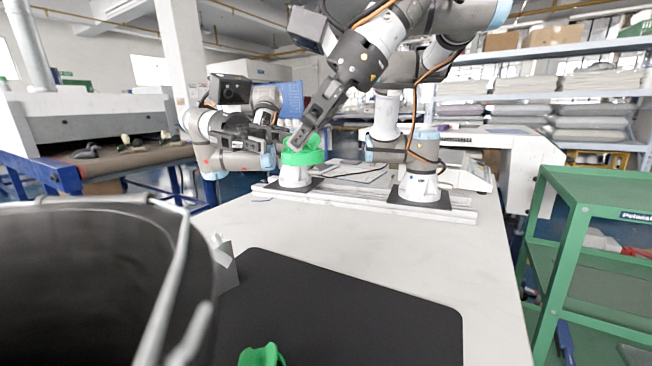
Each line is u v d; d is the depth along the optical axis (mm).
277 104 677
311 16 304
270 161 550
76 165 1604
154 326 77
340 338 367
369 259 555
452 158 1003
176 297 100
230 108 450
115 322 206
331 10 8163
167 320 89
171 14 5179
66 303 205
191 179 4144
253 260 558
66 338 210
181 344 80
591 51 2564
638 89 2214
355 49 305
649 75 2224
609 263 976
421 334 369
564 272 708
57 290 203
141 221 176
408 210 757
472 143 1340
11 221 191
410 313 406
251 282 489
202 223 751
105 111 2163
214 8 6182
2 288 194
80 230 196
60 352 211
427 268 520
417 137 715
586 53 2678
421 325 384
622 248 1092
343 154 5779
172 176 2795
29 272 197
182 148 2163
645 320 726
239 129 404
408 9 298
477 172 951
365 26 306
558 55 2752
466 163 1011
